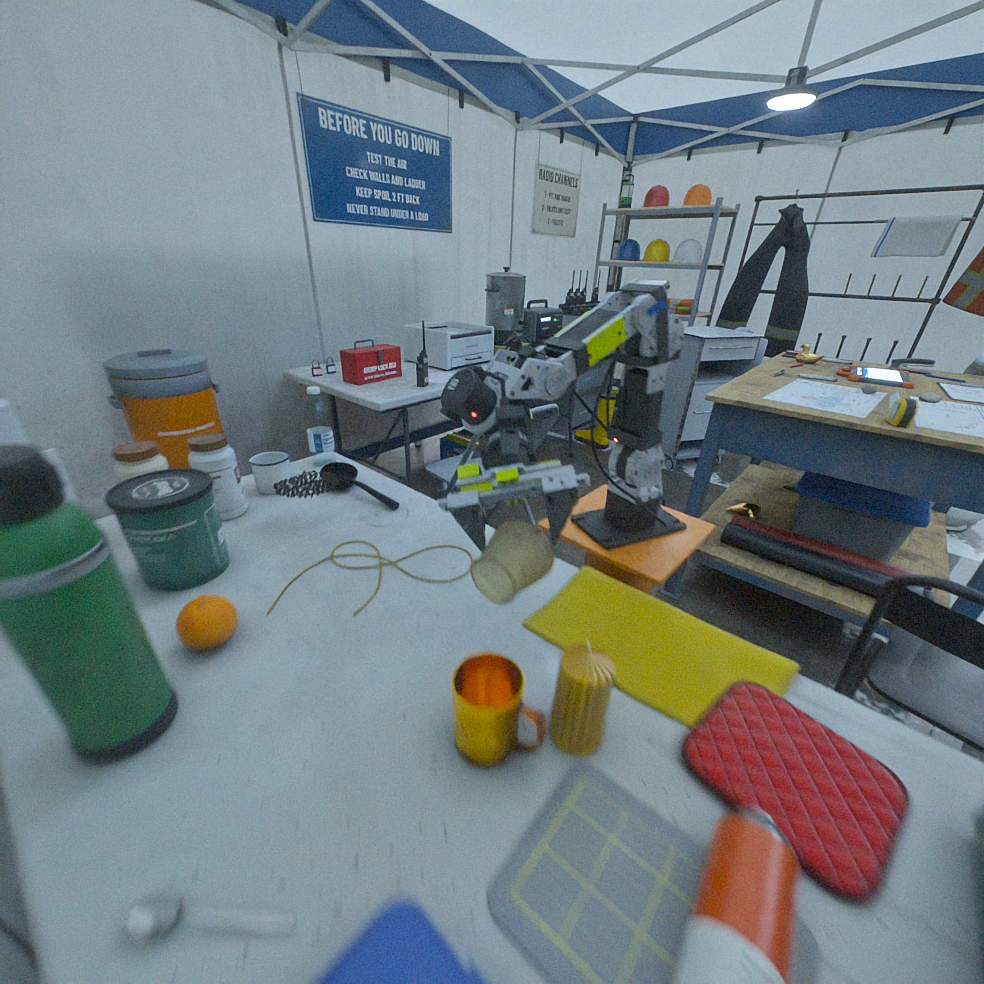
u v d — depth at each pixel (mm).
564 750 530
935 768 532
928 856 453
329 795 483
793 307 3358
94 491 1852
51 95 1444
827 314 3391
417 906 349
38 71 1411
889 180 2968
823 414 1378
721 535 1891
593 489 2815
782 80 2034
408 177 2424
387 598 759
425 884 418
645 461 836
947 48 2614
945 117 2749
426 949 324
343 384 1983
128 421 1621
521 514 2511
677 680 627
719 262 3719
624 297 721
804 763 517
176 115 1671
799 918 404
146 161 1650
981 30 2476
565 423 3612
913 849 458
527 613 738
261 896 407
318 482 940
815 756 525
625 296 722
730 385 1678
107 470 1859
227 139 1804
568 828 459
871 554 1719
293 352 2274
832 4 2512
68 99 1472
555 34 2645
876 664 1064
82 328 1667
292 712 567
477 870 428
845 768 515
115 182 1610
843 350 3400
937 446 1244
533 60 2680
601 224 3711
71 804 469
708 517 2022
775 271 3504
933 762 539
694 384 2815
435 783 496
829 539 1792
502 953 379
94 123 1529
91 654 448
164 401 1580
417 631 695
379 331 2606
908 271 3050
